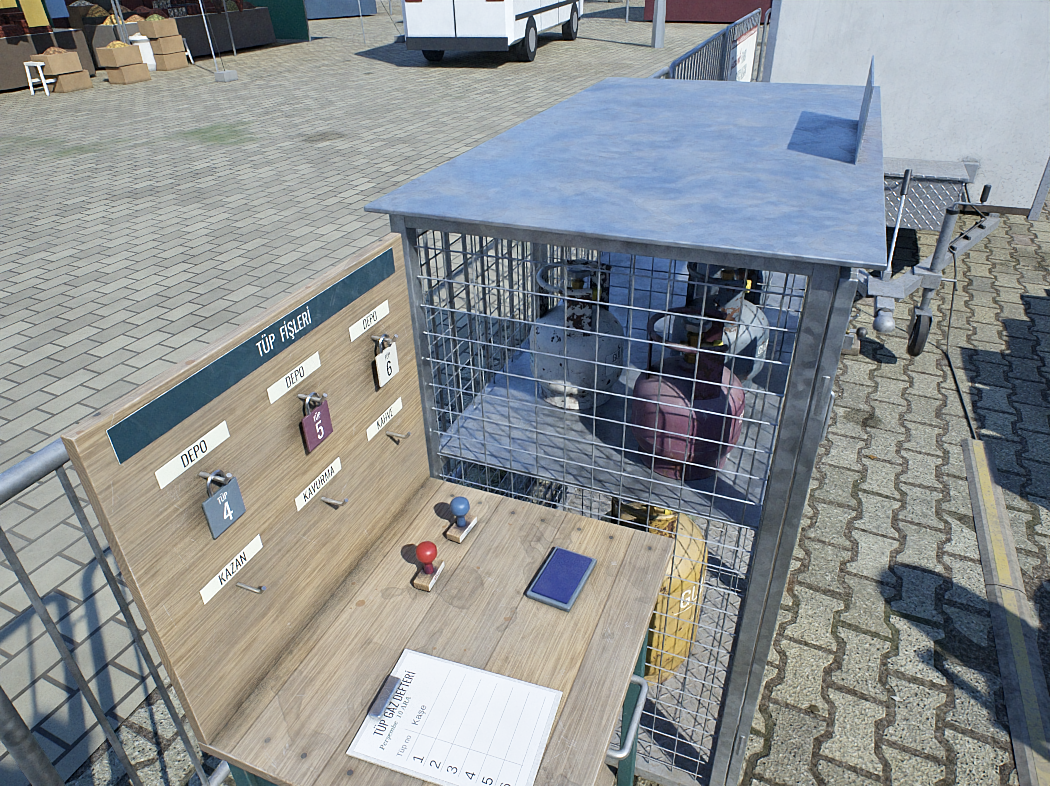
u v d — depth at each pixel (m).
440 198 1.186
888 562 2.342
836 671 1.998
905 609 2.176
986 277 4.265
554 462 1.431
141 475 0.703
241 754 0.861
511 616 1.029
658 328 1.918
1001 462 2.767
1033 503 2.567
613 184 1.230
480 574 1.099
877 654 2.042
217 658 0.857
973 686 1.947
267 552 0.908
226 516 0.794
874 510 2.554
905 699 1.919
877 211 1.074
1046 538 2.416
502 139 1.539
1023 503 2.567
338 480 1.028
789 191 1.171
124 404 0.674
